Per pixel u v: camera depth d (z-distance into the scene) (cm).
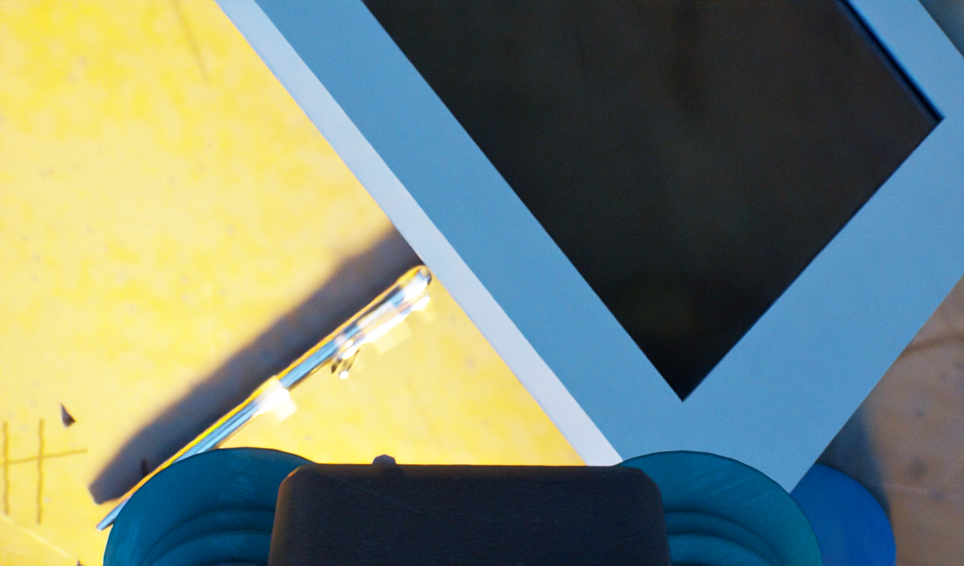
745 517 28.0
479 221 48.4
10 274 74.7
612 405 48.2
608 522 20.1
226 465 27.9
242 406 72.8
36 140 73.2
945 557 68.4
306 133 70.7
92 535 76.4
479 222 48.4
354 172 47.9
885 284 56.6
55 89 72.6
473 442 71.7
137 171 72.5
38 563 77.2
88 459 75.7
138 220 72.9
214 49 70.8
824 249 55.7
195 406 74.1
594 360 48.6
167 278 73.2
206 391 73.8
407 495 20.5
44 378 75.4
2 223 74.4
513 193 49.5
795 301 54.0
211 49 70.8
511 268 48.3
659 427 48.8
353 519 20.1
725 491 28.0
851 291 55.6
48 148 73.2
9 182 73.9
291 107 70.6
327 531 19.9
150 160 72.3
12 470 76.6
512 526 20.0
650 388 49.3
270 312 72.5
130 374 74.5
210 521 27.4
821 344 53.8
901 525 68.6
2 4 72.4
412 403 71.9
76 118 72.6
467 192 48.6
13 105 73.2
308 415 73.1
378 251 70.9
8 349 75.4
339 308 71.8
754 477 28.1
